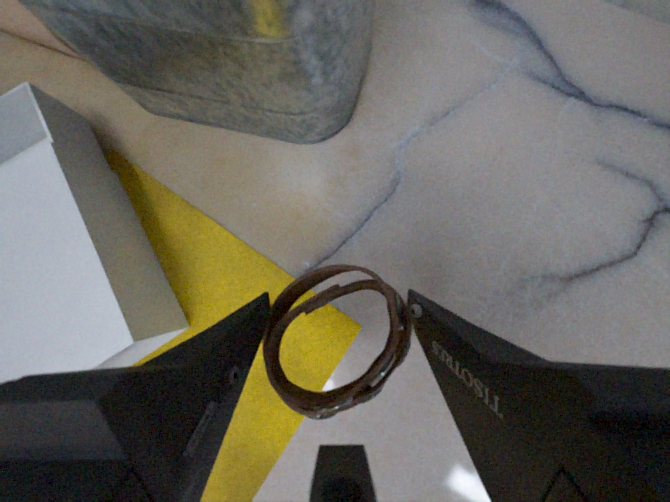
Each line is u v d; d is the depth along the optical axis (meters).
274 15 0.127
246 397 0.201
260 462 0.191
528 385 0.055
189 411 0.067
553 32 0.245
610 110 0.225
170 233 0.235
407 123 0.239
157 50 0.171
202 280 0.223
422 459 0.185
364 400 0.114
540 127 0.227
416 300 0.109
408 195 0.225
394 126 0.240
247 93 0.190
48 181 0.189
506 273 0.205
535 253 0.206
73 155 0.211
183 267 0.227
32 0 0.157
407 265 0.213
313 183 0.235
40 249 0.178
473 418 0.075
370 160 0.235
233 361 0.089
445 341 0.087
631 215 0.206
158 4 0.136
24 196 0.188
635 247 0.201
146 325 0.176
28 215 0.184
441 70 0.247
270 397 0.199
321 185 0.234
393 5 0.268
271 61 0.154
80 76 0.285
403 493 0.181
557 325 0.194
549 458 0.051
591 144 0.220
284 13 0.127
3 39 0.306
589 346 0.190
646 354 0.186
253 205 0.236
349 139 0.241
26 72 0.292
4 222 0.185
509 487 0.063
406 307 0.126
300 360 0.203
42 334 0.165
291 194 0.235
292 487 0.188
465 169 0.225
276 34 0.137
